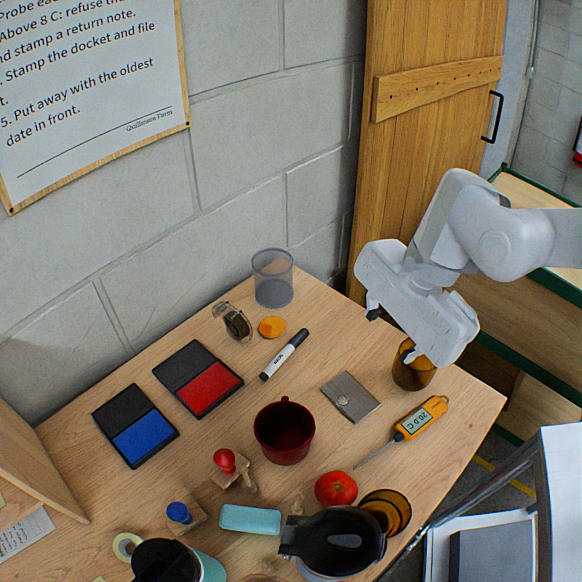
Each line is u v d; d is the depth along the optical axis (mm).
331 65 779
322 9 663
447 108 1177
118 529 490
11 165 404
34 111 392
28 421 614
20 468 375
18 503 369
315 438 629
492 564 889
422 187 1319
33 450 497
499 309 1303
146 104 520
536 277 959
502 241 352
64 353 630
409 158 1135
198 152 656
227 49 576
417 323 505
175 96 549
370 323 809
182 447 612
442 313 469
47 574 396
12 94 353
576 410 1370
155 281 730
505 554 906
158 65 495
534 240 349
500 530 980
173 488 556
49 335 588
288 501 547
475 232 383
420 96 970
